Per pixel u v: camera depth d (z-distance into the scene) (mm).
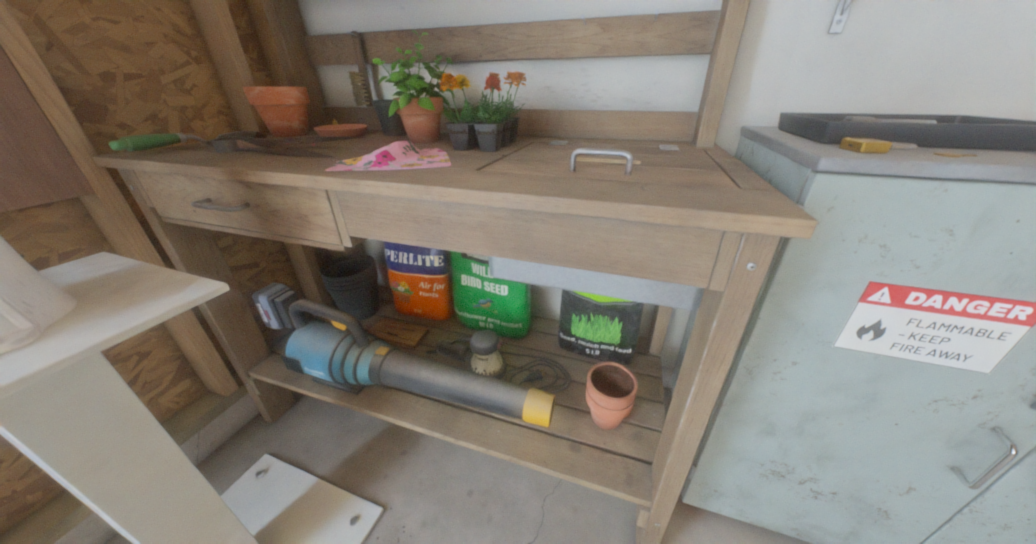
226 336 927
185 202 689
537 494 905
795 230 346
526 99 920
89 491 472
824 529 736
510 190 440
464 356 988
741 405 655
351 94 1081
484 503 886
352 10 957
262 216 632
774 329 564
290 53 987
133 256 798
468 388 793
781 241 519
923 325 490
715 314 442
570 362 1025
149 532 544
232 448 1025
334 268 1211
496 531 829
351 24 977
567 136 906
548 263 483
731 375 642
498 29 838
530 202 425
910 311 487
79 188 698
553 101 901
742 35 721
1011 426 517
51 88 647
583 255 459
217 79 968
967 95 658
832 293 510
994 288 444
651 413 863
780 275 521
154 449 534
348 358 861
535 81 892
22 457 728
